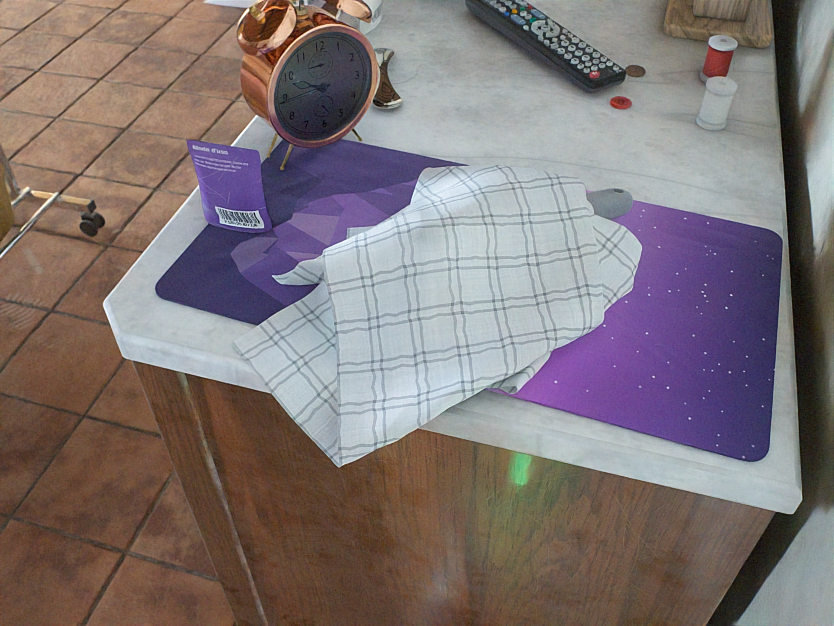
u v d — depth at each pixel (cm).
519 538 62.3
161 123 243.2
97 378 170.8
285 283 58.5
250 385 55.4
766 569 58.4
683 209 66.2
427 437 56.3
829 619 44.5
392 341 53.4
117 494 150.4
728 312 57.3
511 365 51.1
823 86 70.4
